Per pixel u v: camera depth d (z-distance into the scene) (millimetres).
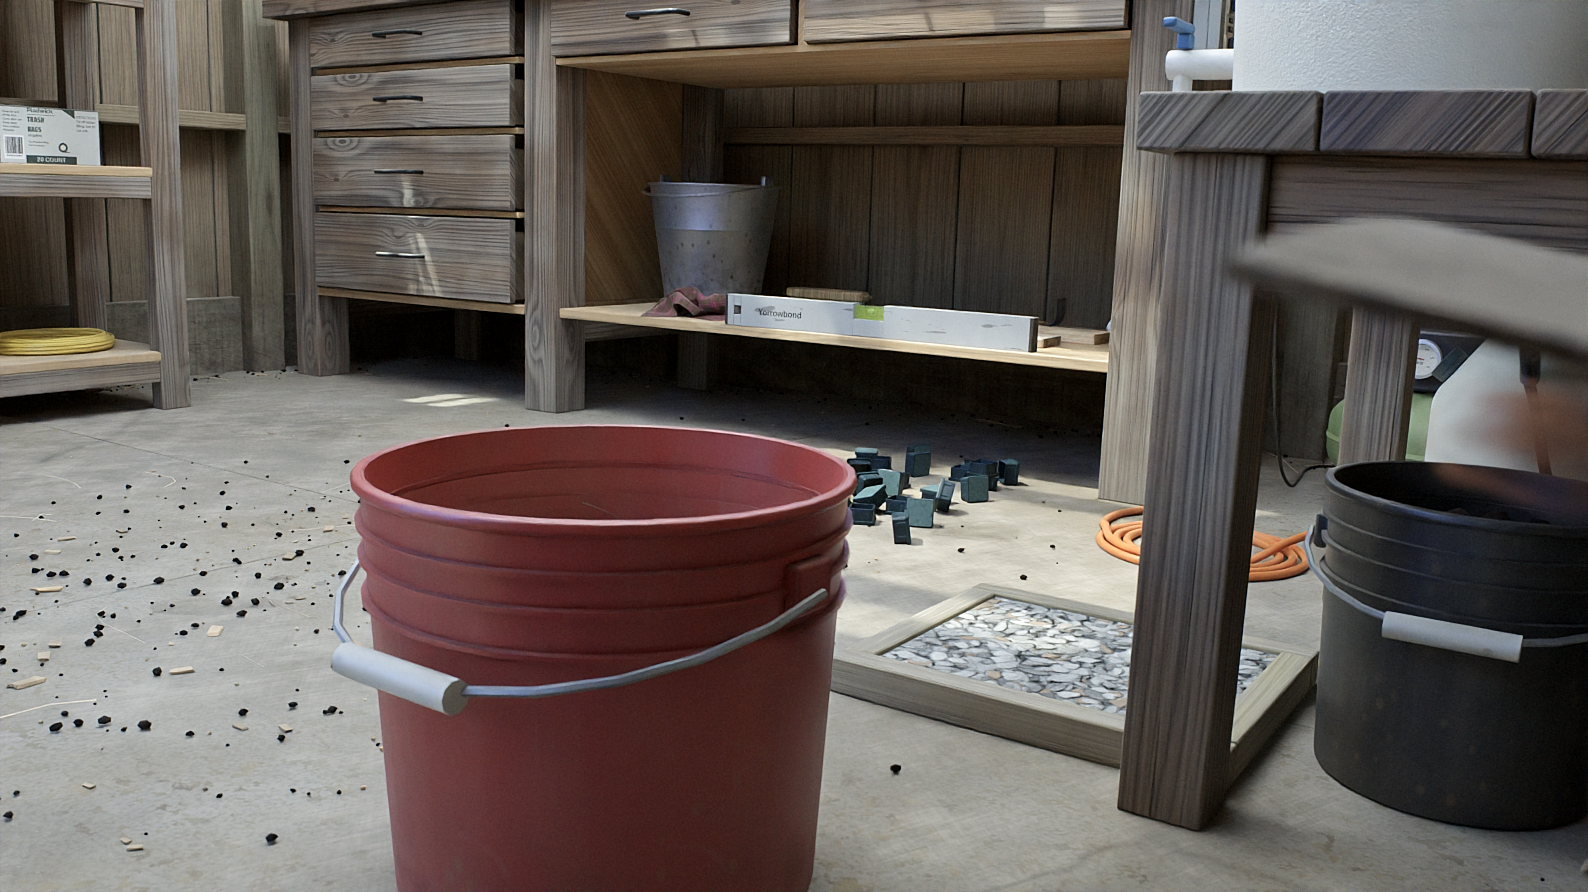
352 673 693
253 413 2556
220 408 2603
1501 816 929
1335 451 1986
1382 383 1433
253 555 1552
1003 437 2564
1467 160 776
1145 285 1937
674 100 2979
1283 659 1196
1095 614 1323
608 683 657
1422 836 924
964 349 2133
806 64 2408
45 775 945
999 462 2128
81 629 1266
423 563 681
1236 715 1055
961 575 1573
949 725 1109
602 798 694
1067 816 945
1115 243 2682
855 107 2984
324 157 2952
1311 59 887
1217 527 886
